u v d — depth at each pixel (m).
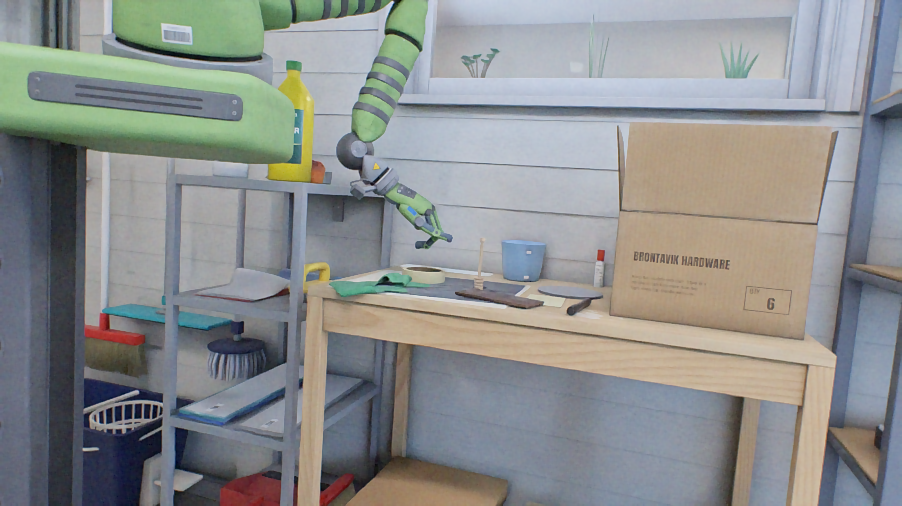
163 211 1.863
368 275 1.330
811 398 0.875
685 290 1.004
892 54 1.202
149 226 1.887
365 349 1.669
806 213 0.937
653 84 1.442
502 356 1.028
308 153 1.286
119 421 1.764
